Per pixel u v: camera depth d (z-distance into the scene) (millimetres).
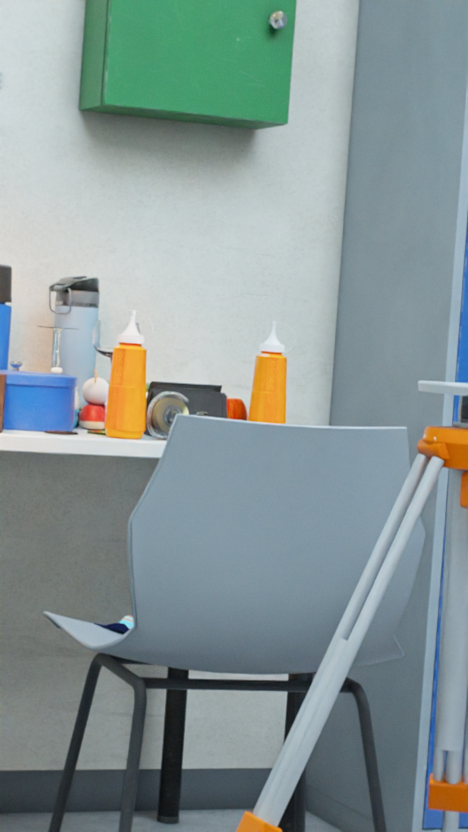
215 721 4257
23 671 4105
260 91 4046
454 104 3876
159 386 3594
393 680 3986
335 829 4170
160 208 4148
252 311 4231
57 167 4068
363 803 4076
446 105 3904
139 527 2945
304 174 4254
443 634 2894
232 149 4195
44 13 4040
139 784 4206
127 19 3941
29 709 4114
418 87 4012
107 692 4170
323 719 2652
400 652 3124
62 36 4056
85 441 3366
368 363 4150
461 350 3864
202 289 4190
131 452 3395
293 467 2961
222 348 4213
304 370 4280
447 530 2833
